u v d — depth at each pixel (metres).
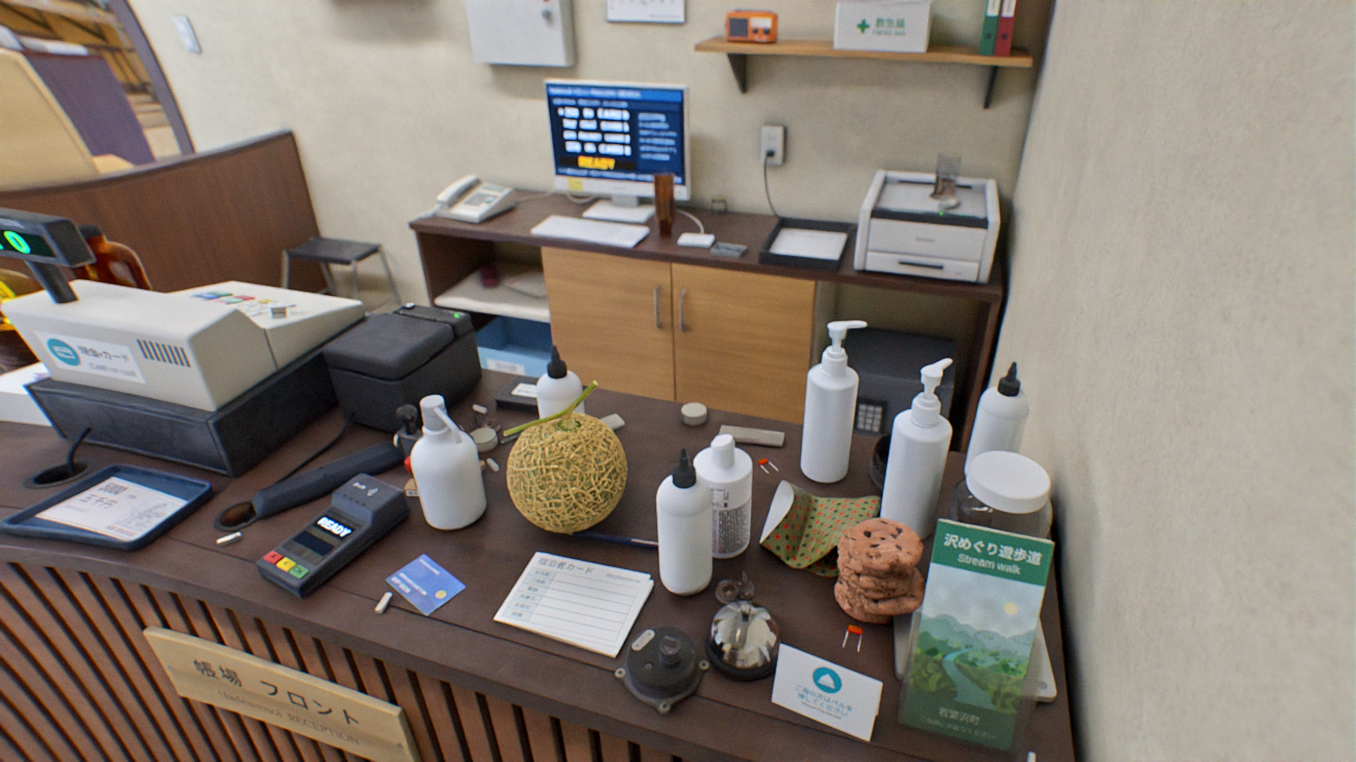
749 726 0.705
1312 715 0.389
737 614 0.760
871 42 1.986
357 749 0.974
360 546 0.899
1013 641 0.660
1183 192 0.681
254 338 1.037
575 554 0.903
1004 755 0.676
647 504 0.981
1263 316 0.485
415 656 0.775
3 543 0.934
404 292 3.231
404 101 2.762
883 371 2.280
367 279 3.263
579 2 2.378
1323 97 0.470
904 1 1.920
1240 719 0.445
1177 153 0.715
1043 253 1.488
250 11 2.779
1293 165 0.483
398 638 0.794
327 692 0.918
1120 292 0.855
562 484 0.851
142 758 1.247
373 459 1.036
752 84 2.334
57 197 2.264
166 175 2.523
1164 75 0.800
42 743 1.295
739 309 2.216
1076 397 1.000
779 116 2.356
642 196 2.644
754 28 2.092
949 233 1.944
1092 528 0.817
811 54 2.030
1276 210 0.492
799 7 2.182
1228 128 0.596
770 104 2.347
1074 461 0.953
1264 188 0.515
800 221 2.359
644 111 2.334
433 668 0.774
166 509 0.964
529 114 2.627
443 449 0.892
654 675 0.721
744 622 0.751
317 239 3.081
